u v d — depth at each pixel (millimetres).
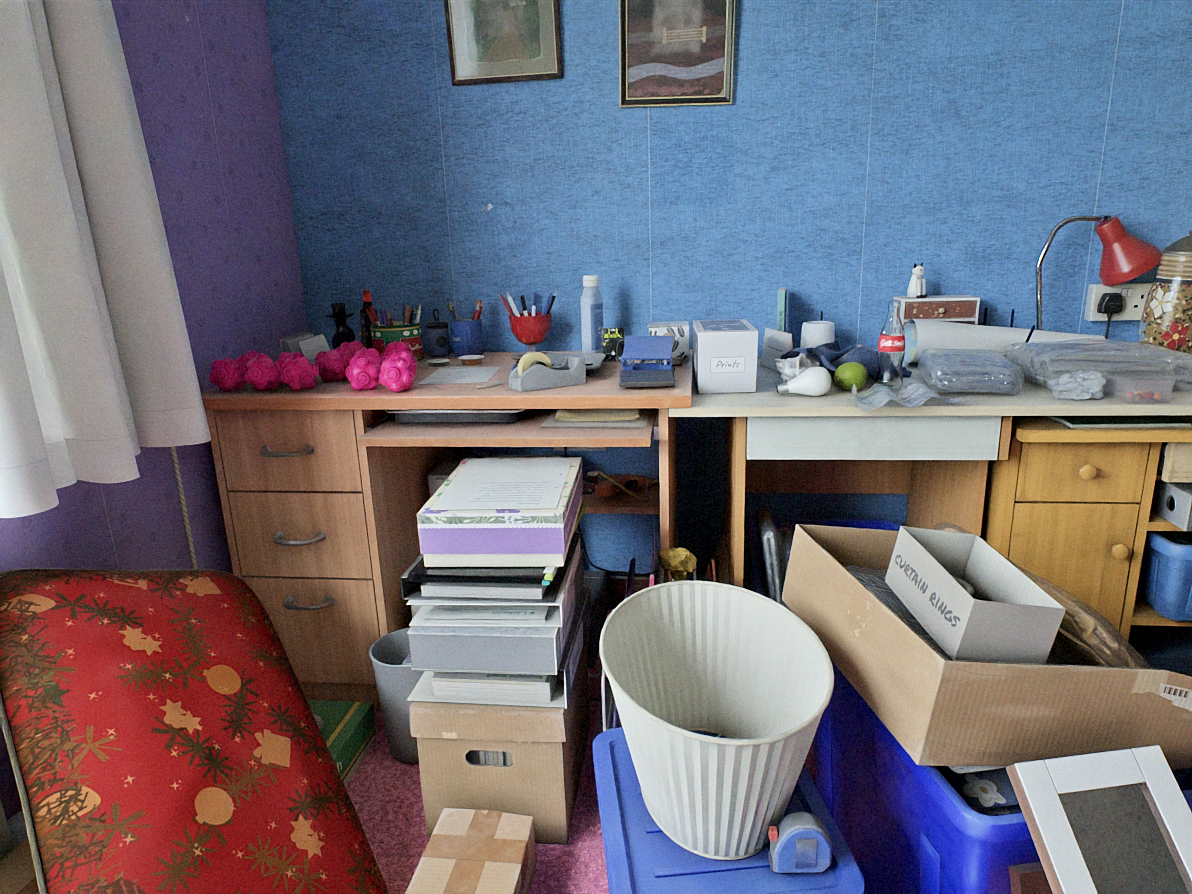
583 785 1523
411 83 1932
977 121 1802
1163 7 1697
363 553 1653
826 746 1305
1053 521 1484
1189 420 1424
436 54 1907
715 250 1951
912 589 990
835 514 2099
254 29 1877
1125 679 885
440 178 1986
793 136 1858
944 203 1857
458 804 1369
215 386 1729
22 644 1090
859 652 1020
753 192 1903
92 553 1379
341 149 1997
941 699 857
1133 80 1741
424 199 2006
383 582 1676
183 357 1385
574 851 1360
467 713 1311
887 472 1995
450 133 1953
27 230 1077
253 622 1375
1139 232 1823
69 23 1179
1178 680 896
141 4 1497
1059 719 887
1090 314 1856
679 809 919
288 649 1743
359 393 1543
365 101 1958
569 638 1385
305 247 2079
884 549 1287
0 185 1071
